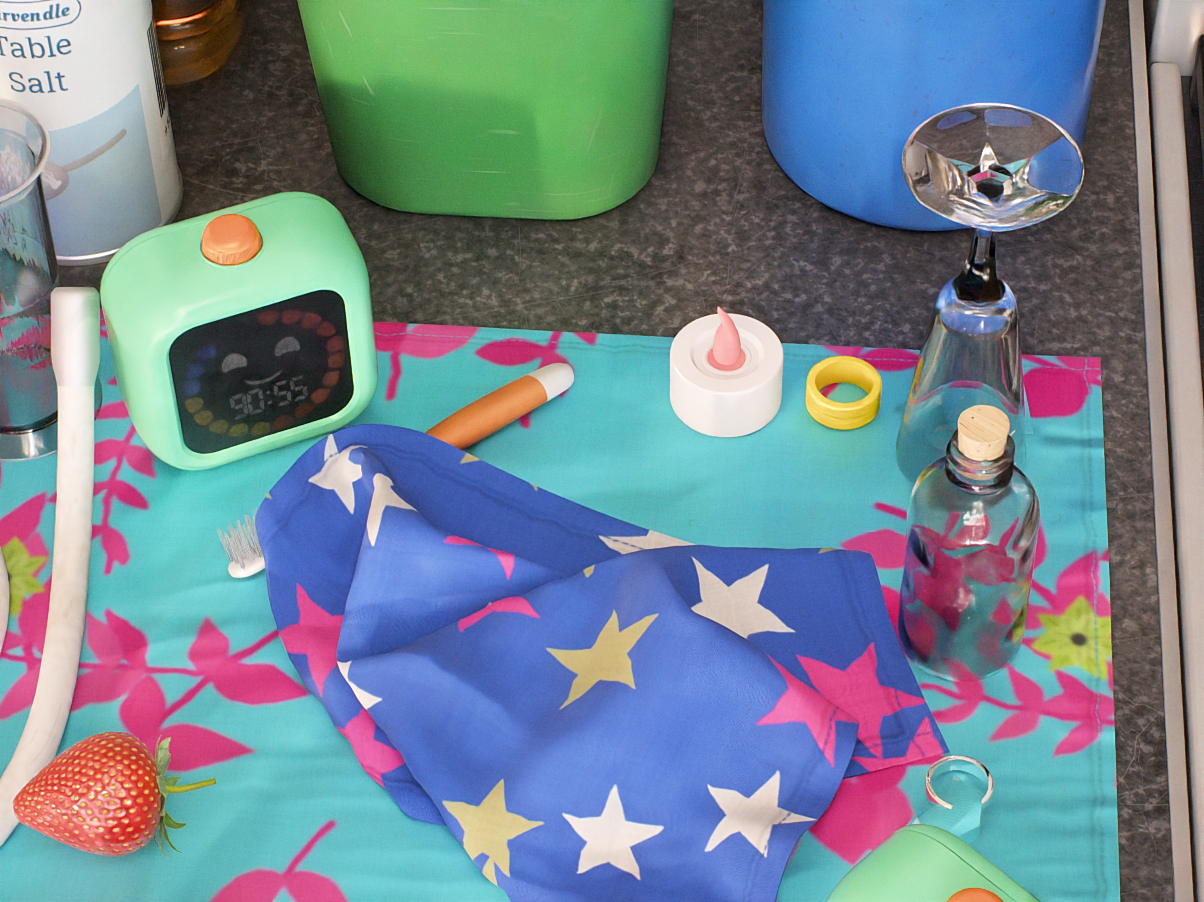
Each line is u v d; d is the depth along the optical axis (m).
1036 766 0.911
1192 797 0.915
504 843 0.882
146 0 1.017
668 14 1.026
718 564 0.947
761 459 0.998
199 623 0.954
